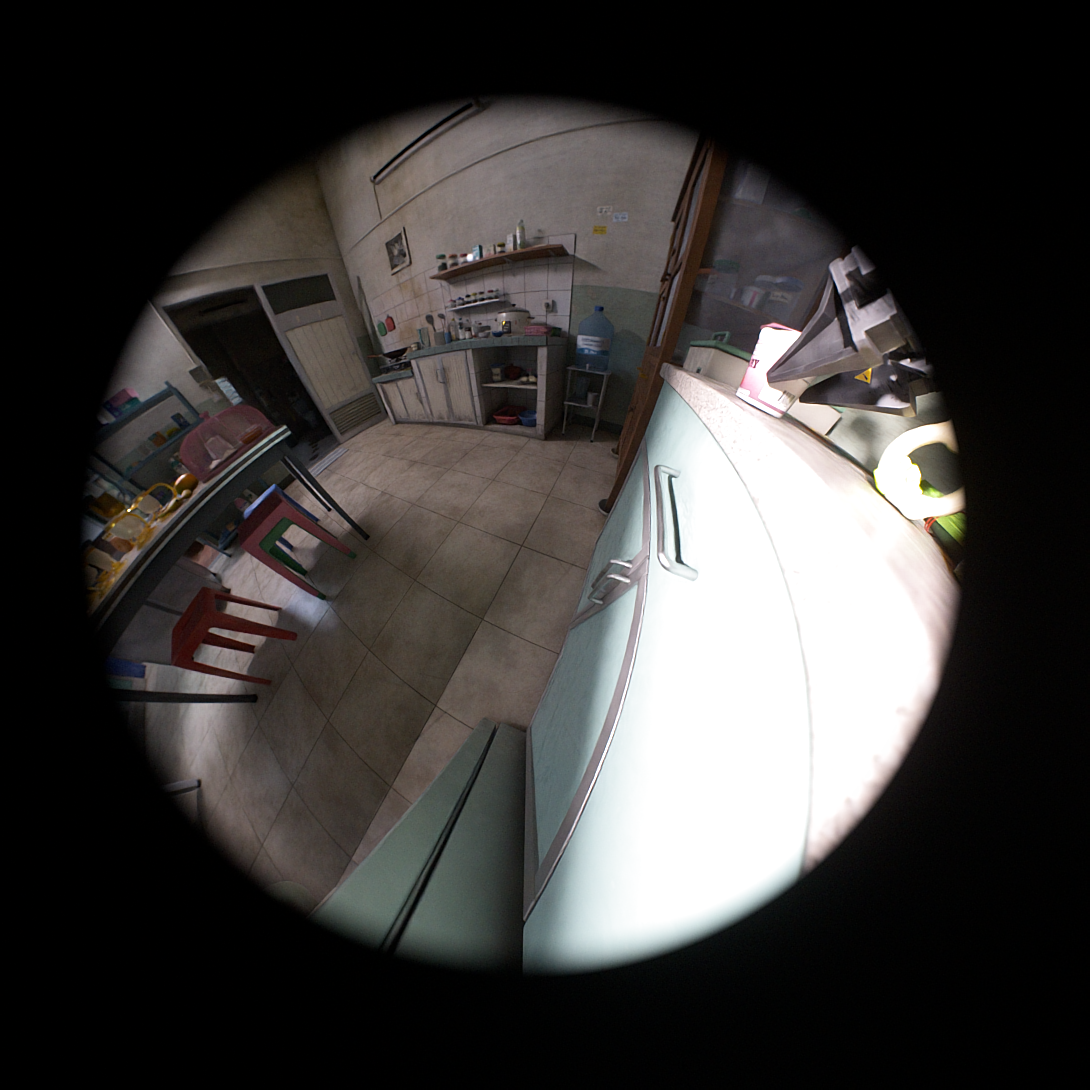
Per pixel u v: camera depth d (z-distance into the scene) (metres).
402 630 0.709
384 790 0.325
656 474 0.180
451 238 0.671
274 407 2.160
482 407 1.542
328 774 0.309
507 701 0.565
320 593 0.742
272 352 1.619
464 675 0.618
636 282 0.677
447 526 1.040
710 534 0.108
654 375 0.470
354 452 1.752
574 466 1.343
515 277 0.883
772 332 0.055
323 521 1.112
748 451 0.067
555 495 1.163
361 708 0.497
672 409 0.238
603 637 0.277
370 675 0.583
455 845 0.077
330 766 0.330
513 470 1.321
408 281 0.996
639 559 0.244
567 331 1.136
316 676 0.536
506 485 1.226
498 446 1.533
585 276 0.760
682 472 0.177
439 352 1.165
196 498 0.205
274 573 0.836
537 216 0.490
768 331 0.058
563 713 0.267
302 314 0.802
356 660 0.611
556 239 0.596
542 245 0.596
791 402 0.073
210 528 0.789
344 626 0.694
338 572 0.864
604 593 0.366
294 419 2.649
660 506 0.151
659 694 0.094
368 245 0.672
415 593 0.812
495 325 1.259
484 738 0.349
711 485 0.118
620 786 0.068
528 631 0.720
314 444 2.249
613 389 1.381
